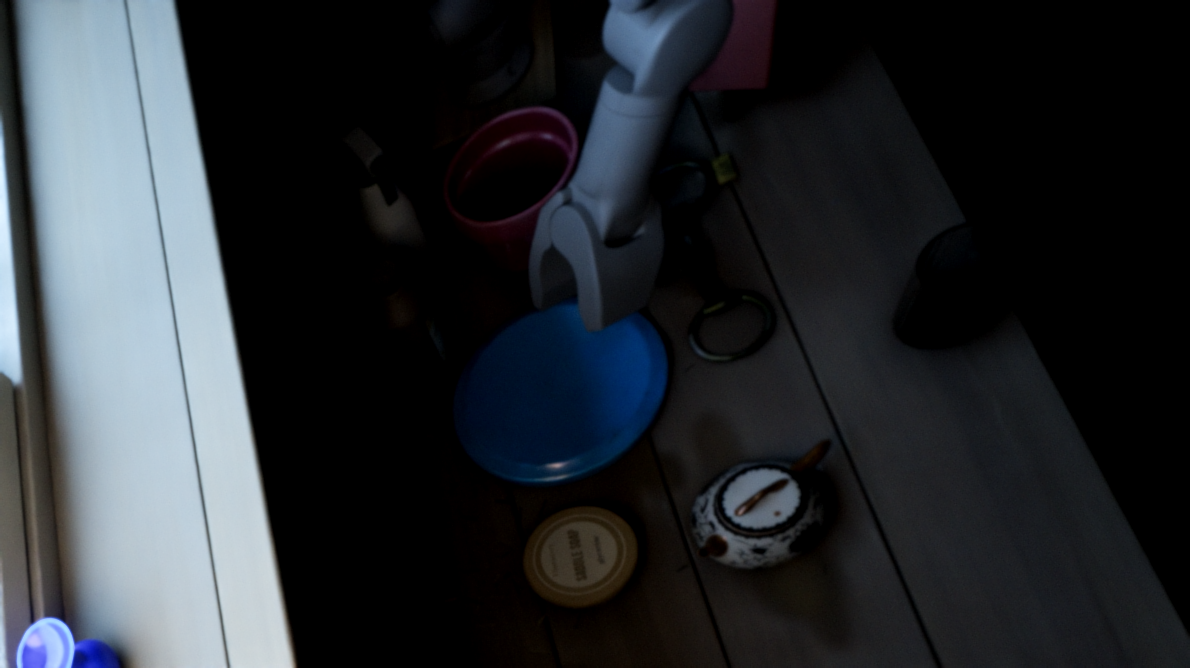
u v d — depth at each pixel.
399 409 1.008
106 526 0.548
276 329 0.780
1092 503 0.656
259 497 0.485
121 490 0.547
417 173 1.057
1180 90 1.325
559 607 0.863
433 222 1.044
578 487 0.875
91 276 0.603
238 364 0.513
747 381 0.806
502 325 0.936
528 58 0.979
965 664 0.679
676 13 0.559
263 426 0.661
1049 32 1.431
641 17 0.576
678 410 0.835
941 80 1.505
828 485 0.754
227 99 0.856
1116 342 1.311
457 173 0.903
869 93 0.794
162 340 0.552
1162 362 1.278
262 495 0.485
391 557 0.883
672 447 0.832
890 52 1.558
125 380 0.564
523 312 0.926
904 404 0.734
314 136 1.161
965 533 0.695
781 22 0.739
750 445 0.794
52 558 0.562
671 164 0.877
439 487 0.961
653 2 0.563
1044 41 1.433
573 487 0.878
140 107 0.608
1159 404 1.271
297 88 1.155
